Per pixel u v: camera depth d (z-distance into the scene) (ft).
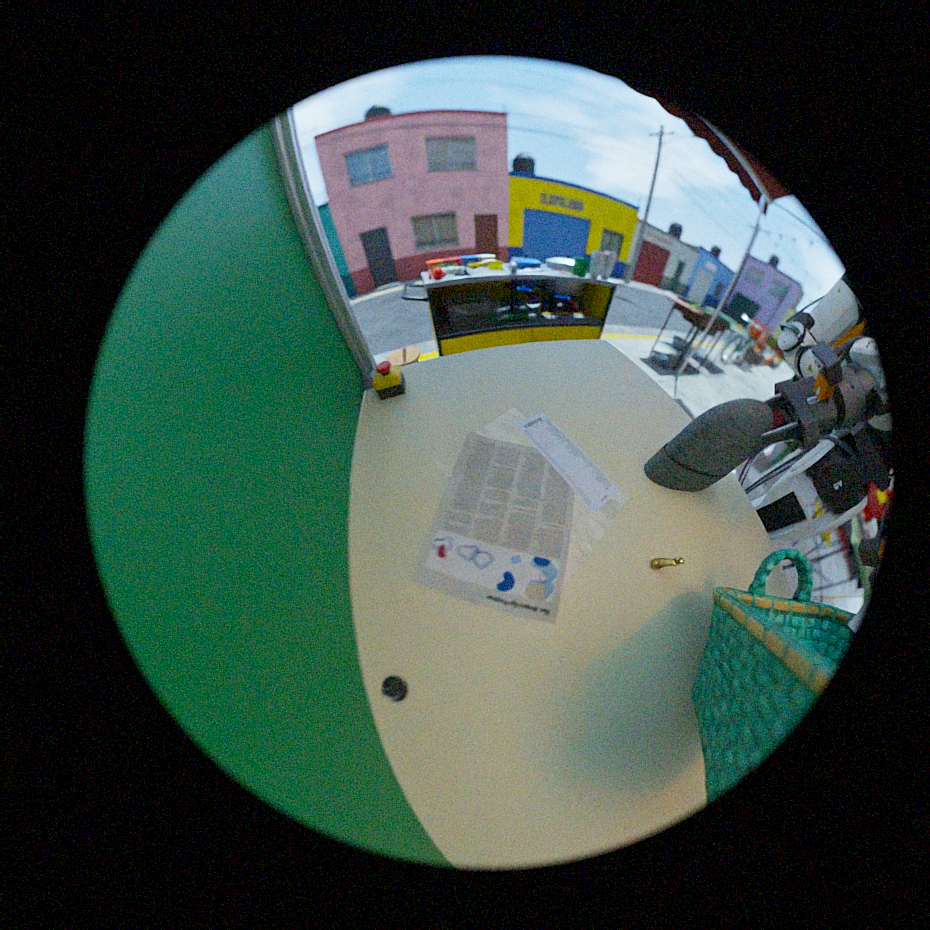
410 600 0.783
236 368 0.383
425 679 0.591
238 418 0.402
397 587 0.813
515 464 1.153
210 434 0.294
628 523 0.936
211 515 0.268
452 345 3.849
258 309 0.438
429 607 0.769
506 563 0.871
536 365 1.718
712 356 8.125
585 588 0.788
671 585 0.732
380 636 0.684
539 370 1.672
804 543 2.050
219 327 0.280
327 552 0.733
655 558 0.790
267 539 0.446
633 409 1.405
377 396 1.564
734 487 0.979
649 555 0.833
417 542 0.933
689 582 0.720
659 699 0.432
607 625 0.685
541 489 1.064
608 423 1.320
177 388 0.177
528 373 1.645
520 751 0.393
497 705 0.530
